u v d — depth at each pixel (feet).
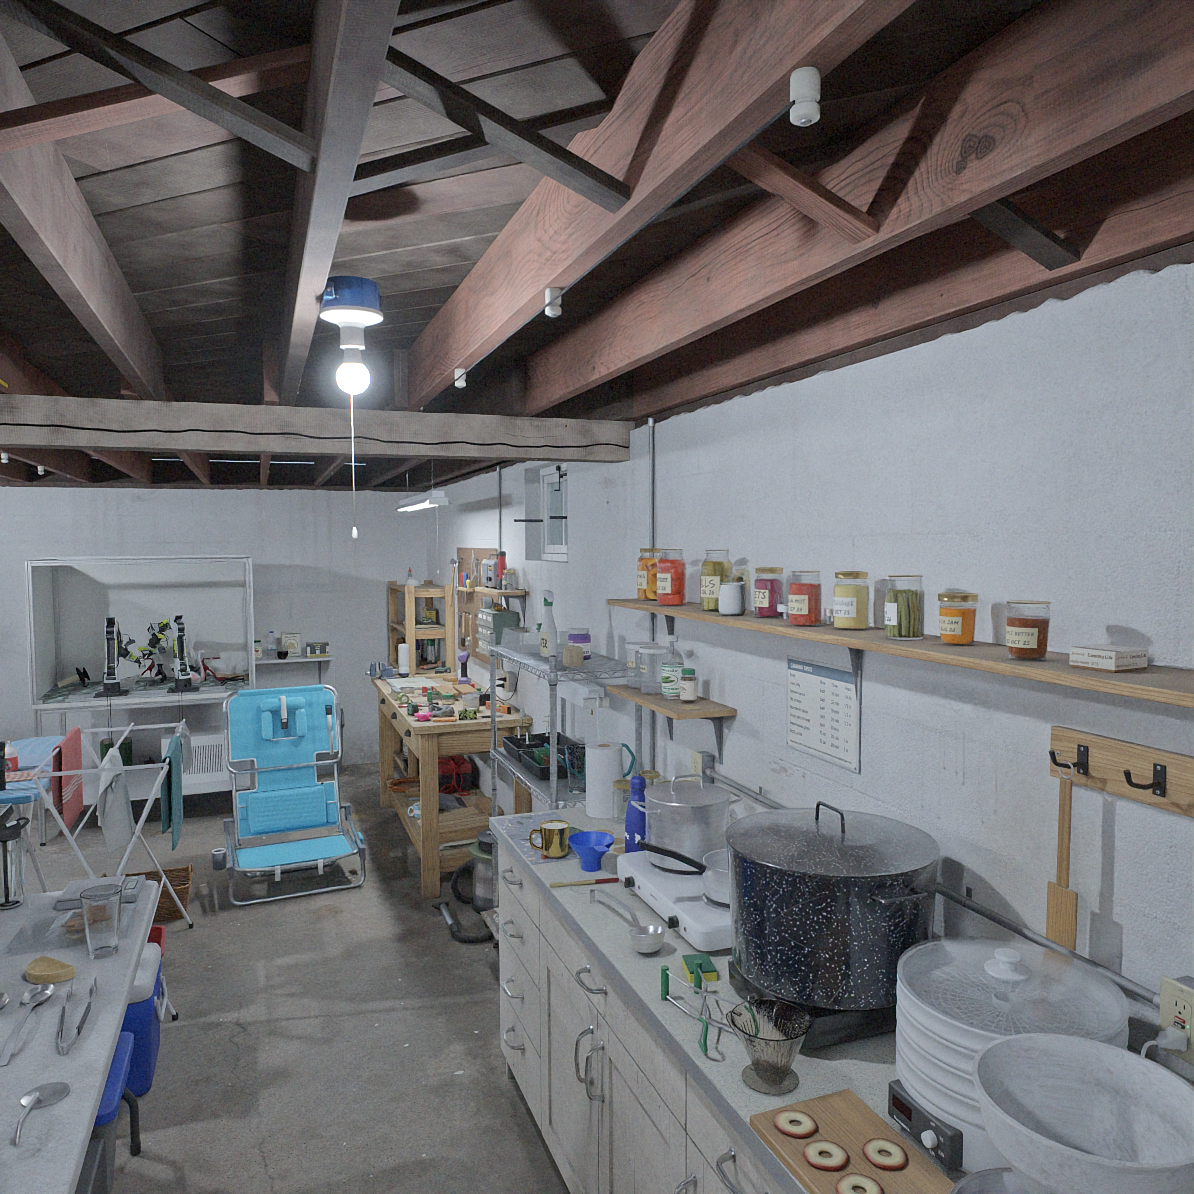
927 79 4.176
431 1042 10.842
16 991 7.070
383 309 8.201
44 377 11.204
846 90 4.258
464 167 5.107
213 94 3.428
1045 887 5.400
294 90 4.216
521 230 5.661
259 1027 11.201
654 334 7.036
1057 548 5.253
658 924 7.148
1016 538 5.535
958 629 5.532
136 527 22.303
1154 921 4.743
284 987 12.204
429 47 3.856
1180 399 4.535
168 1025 11.260
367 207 5.699
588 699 11.100
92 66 3.996
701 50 3.373
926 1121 4.390
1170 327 4.572
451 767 19.174
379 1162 8.751
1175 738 4.608
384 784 20.327
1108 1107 3.084
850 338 6.889
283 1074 10.208
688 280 6.466
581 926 7.123
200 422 9.487
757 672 8.473
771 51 2.925
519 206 5.704
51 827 19.153
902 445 6.490
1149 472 4.701
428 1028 11.154
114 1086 7.805
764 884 5.410
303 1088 9.944
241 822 16.151
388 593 24.527
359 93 2.984
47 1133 5.365
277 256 6.669
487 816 16.448
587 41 3.816
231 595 21.702
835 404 7.225
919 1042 4.456
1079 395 5.087
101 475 22.321
